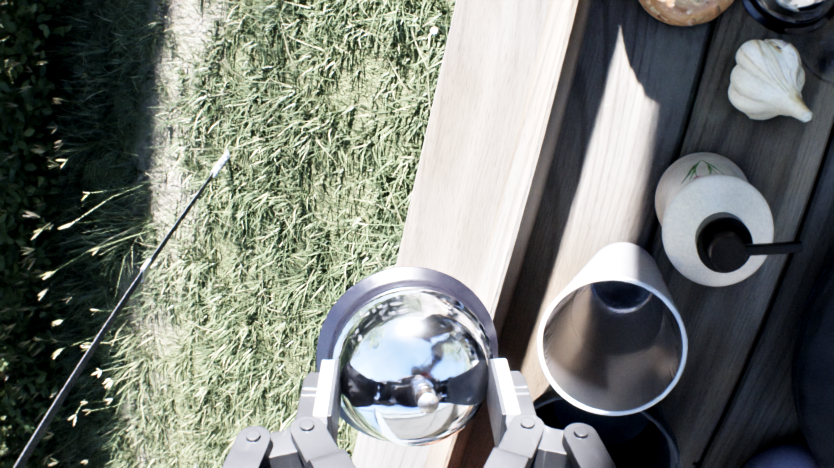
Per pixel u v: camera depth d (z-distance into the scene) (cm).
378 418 23.8
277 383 236.7
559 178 48.9
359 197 208.9
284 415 237.8
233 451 19.3
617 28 45.1
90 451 297.0
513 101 45.2
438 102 47.3
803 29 39.6
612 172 47.3
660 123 45.3
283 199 218.0
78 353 281.8
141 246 253.6
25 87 212.2
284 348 231.2
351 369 24.2
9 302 240.8
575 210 48.9
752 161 43.1
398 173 191.3
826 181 41.2
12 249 234.2
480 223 47.9
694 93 47.3
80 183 246.8
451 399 23.9
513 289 50.1
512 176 41.2
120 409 262.3
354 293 27.3
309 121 206.1
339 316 27.2
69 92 246.0
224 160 216.1
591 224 48.6
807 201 42.2
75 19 238.4
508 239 42.1
